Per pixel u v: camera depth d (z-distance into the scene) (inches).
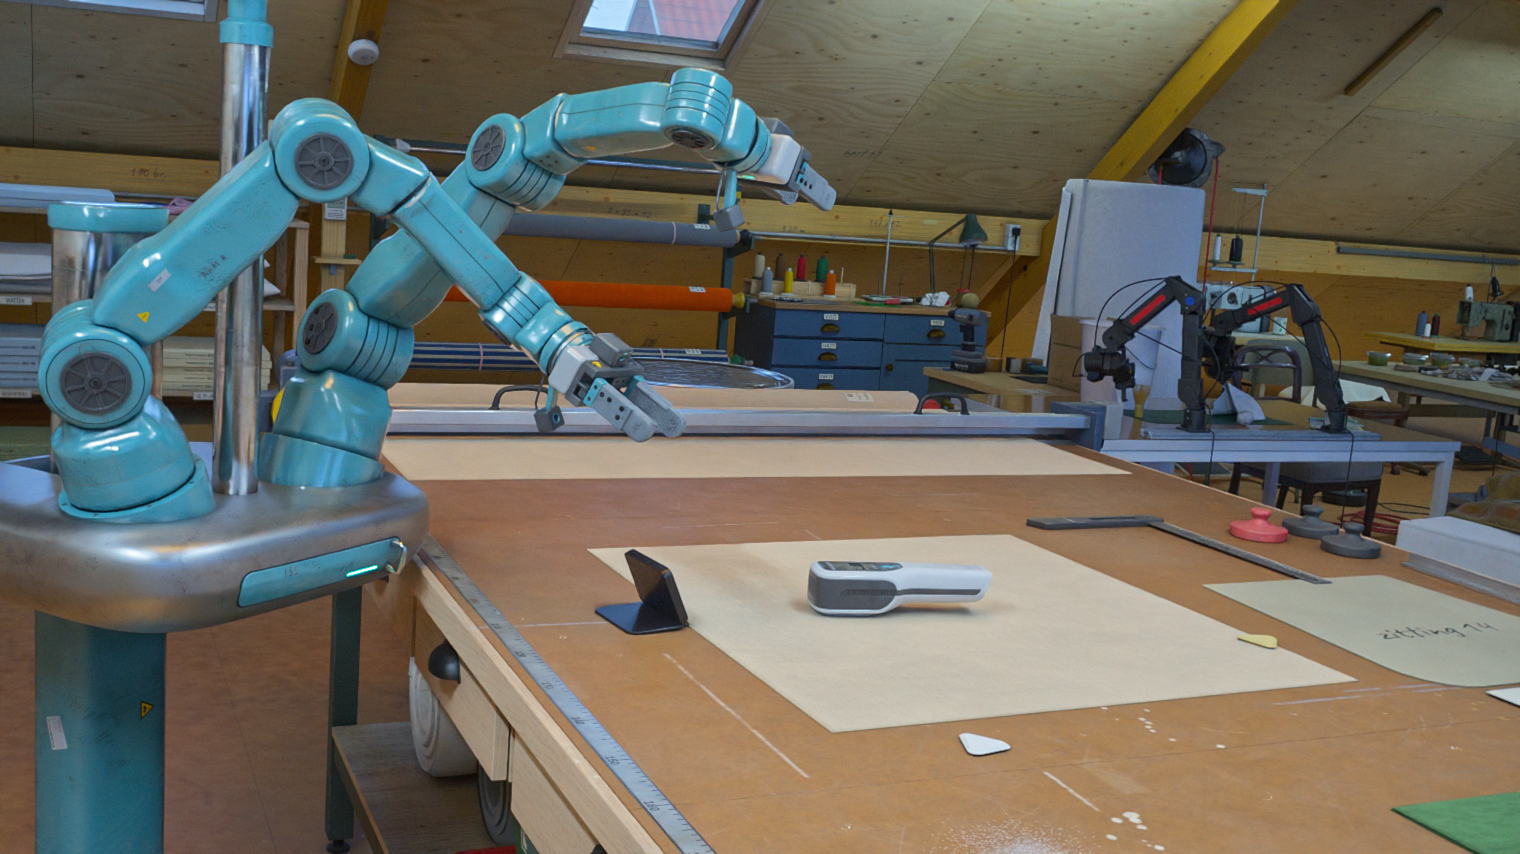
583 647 65.35
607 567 78.65
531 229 253.17
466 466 101.00
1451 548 140.98
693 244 265.97
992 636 71.57
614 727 56.33
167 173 252.05
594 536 84.97
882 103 276.75
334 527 69.01
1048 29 265.77
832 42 258.39
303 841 124.70
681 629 69.02
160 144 250.77
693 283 322.78
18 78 230.77
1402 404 359.92
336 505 70.42
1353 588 86.26
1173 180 297.05
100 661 74.00
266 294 236.86
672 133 64.70
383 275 73.74
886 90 273.41
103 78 234.20
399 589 89.31
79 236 70.61
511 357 255.06
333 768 121.58
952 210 314.86
